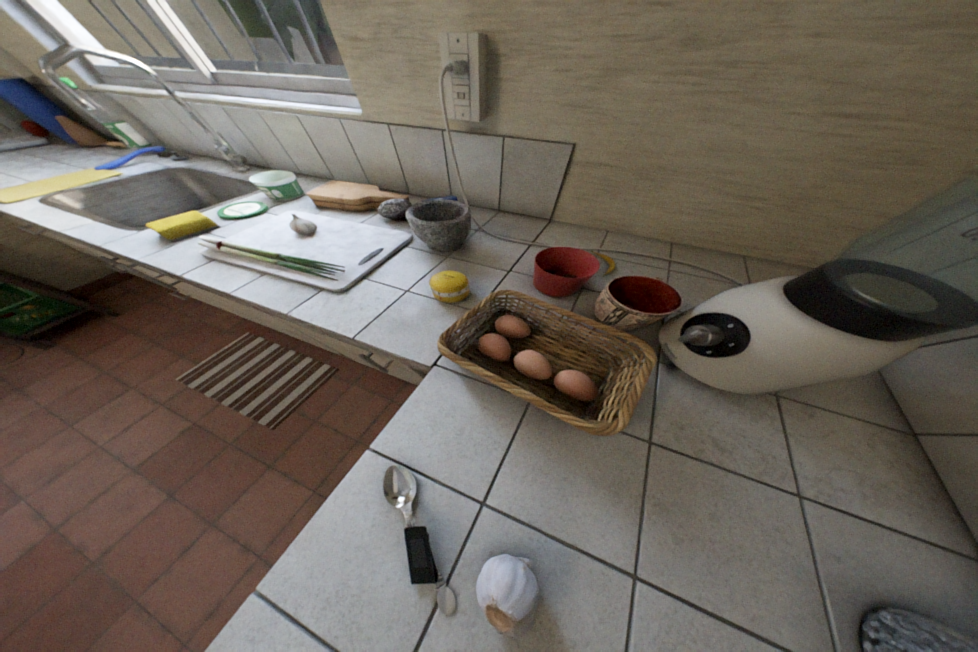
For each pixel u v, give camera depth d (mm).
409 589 196
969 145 300
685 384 316
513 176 536
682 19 295
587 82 372
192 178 848
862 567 206
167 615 708
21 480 919
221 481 923
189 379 1190
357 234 530
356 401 1132
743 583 200
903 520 227
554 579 200
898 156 328
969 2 232
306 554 208
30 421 1059
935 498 239
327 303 406
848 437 275
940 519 228
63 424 1052
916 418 280
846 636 182
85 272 1520
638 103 372
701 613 189
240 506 874
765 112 335
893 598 195
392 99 495
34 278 1384
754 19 279
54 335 1362
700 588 198
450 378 318
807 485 244
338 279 431
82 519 846
